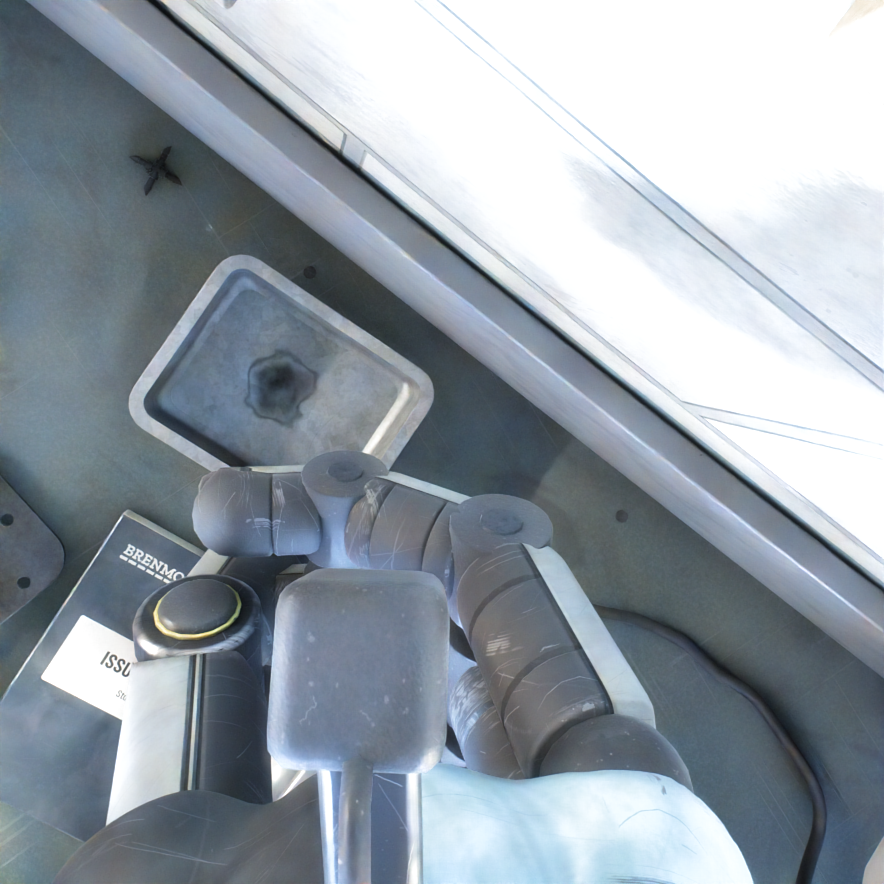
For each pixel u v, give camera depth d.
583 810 0.142
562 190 0.287
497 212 0.366
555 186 0.288
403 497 0.218
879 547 0.445
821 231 0.198
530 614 0.184
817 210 0.191
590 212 0.288
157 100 0.667
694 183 0.218
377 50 0.292
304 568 0.243
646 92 0.195
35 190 0.696
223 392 0.715
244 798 0.182
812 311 0.240
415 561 0.212
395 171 0.430
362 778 0.091
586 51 0.197
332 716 0.094
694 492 0.546
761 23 0.150
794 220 0.201
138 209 0.705
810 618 0.762
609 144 0.231
